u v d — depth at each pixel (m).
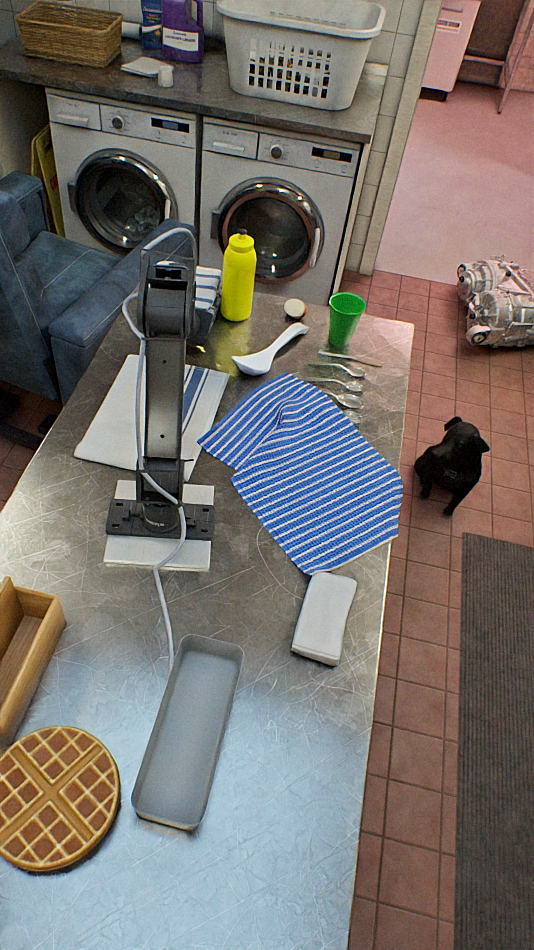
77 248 2.457
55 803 0.850
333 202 2.577
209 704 0.982
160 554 1.135
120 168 2.630
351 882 0.850
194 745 0.943
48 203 3.096
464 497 2.359
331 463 1.311
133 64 2.555
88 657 1.017
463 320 3.209
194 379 1.432
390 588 2.202
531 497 2.509
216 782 0.915
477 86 5.259
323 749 0.955
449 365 2.979
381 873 1.662
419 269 3.472
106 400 1.372
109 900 0.818
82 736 0.904
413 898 1.632
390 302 3.259
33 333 1.917
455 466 2.247
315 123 2.357
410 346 1.575
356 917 1.598
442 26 4.595
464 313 3.248
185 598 1.095
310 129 2.361
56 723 0.950
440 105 4.944
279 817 0.893
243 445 1.323
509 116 4.912
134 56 2.635
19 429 2.454
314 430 1.366
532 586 2.245
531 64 5.122
